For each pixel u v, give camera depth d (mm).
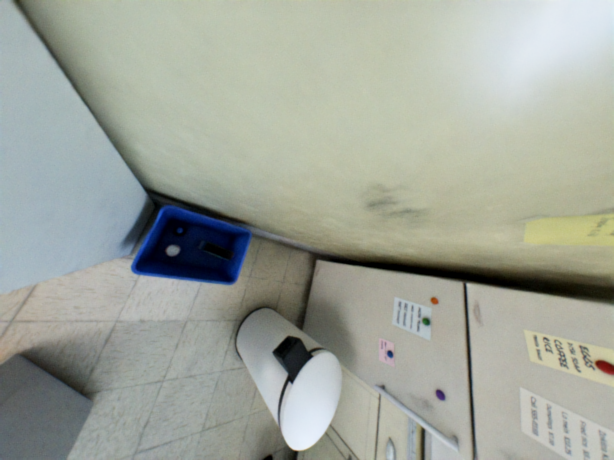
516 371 612
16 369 616
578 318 560
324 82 175
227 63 178
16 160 188
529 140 186
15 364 624
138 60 197
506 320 668
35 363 698
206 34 158
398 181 309
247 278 1266
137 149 415
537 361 587
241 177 438
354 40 140
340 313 1243
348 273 1314
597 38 112
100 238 477
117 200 473
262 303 1319
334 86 177
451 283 832
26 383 608
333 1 122
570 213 289
